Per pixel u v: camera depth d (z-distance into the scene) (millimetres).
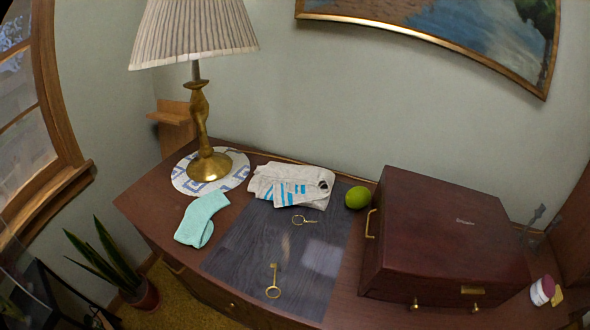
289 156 747
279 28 502
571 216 274
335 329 271
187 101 776
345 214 496
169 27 245
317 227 457
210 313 873
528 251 353
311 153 707
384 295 299
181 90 754
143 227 385
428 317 273
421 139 539
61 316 167
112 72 552
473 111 428
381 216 359
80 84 418
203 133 517
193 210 451
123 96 657
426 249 274
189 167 558
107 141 638
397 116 533
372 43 448
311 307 305
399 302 304
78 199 513
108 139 641
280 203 492
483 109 410
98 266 453
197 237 378
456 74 400
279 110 657
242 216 463
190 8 247
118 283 567
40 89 257
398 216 333
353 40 461
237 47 331
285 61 557
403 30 385
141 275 798
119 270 615
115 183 724
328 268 373
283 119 671
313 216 484
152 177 533
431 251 270
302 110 630
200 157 569
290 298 316
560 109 250
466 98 420
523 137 376
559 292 167
